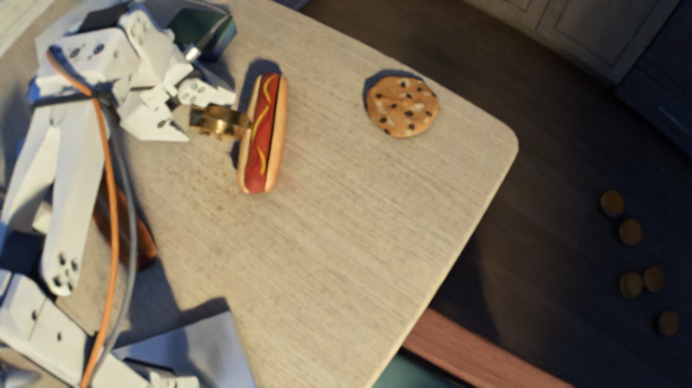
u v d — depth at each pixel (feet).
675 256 3.862
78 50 0.515
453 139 1.464
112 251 0.453
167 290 1.206
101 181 1.236
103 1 1.768
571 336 3.512
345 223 1.324
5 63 1.615
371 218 1.334
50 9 1.787
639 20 3.464
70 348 0.445
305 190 1.363
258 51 1.597
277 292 1.228
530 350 3.461
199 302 1.199
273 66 1.566
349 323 1.202
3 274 0.366
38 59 1.604
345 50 1.610
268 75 1.419
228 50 1.599
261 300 1.215
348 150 1.427
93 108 0.517
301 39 1.629
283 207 1.336
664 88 3.902
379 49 4.748
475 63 4.740
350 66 1.576
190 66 0.825
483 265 3.774
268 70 1.557
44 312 0.394
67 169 0.476
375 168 1.404
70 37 0.529
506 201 4.040
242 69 1.557
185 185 1.352
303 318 1.201
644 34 3.532
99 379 0.511
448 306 3.614
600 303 3.643
